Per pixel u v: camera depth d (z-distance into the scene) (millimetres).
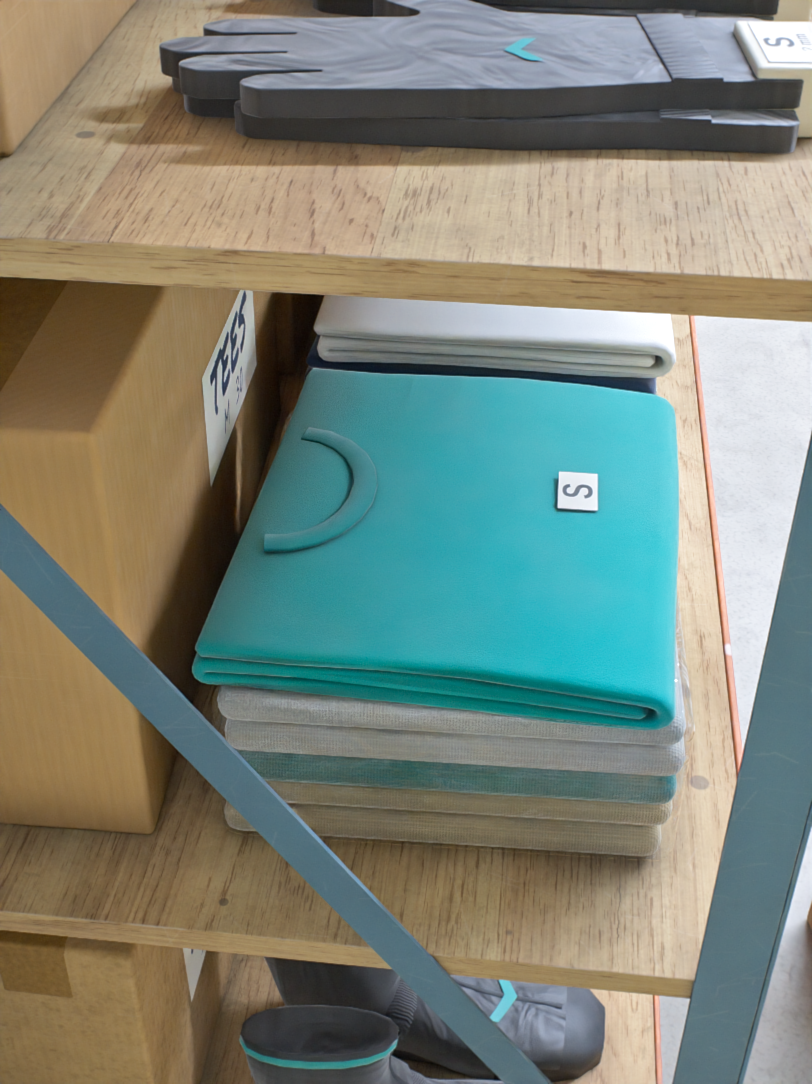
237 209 515
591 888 744
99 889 743
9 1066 943
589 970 704
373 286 491
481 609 717
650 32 598
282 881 747
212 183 534
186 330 775
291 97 548
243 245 491
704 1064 733
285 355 1155
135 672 611
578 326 949
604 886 745
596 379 944
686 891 743
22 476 631
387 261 485
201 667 704
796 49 570
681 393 1146
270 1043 943
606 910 733
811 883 1402
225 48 584
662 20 611
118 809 760
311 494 801
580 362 942
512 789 728
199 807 789
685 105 560
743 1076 735
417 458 831
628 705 680
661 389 1151
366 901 686
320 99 549
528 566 747
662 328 948
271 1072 932
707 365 2218
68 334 687
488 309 965
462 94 548
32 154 556
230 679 707
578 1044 1076
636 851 751
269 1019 948
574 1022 1085
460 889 743
